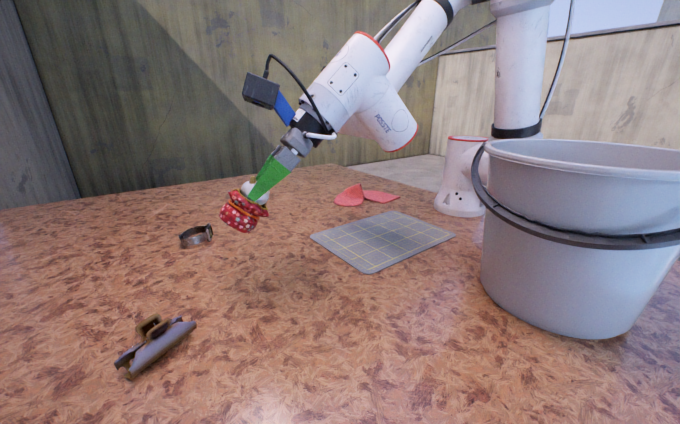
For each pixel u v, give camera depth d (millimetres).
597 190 324
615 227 331
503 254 438
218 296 491
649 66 3553
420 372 357
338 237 702
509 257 428
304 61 4098
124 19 2879
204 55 3366
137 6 2908
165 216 824
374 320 441
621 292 365
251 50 3648
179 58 3234
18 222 775
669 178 291
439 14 601
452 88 5616
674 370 363
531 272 405
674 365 370
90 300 479
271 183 427
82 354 378
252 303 475
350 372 356
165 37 3108
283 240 689
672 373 359
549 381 347
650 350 392
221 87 3568
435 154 6246
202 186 1110
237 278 541
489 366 366
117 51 2916
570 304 389
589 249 351
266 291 505
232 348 389
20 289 505
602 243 325
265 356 377
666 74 3460
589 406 319
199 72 3386
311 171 1360
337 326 429
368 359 374
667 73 3452
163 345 366
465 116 5533
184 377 348
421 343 400
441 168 5026
